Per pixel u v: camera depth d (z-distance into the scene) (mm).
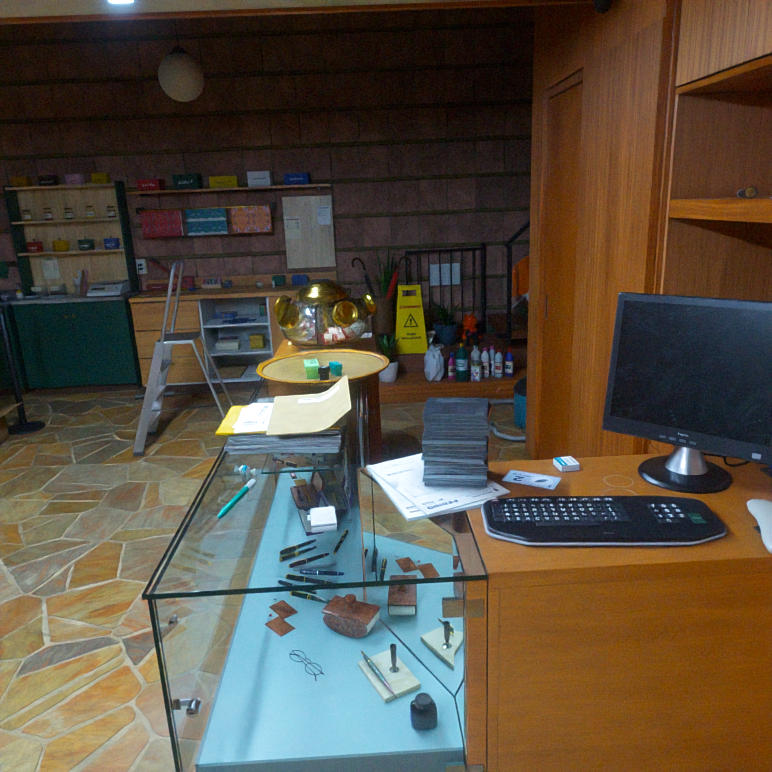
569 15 3044
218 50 5728
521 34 5784
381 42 5760
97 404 5746
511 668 1203
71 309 5853
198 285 6161
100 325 5903
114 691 2306
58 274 6173
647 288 2364
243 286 6169
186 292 5909
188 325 5763
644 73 2274
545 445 3967
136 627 2654
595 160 2783
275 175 6035
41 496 3923
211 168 5996
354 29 5721
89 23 5628
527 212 6214
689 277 2318
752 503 1302
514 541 1235
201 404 5615
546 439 3937
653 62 2202
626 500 1353
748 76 1848
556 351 3638
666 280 2318
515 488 1469
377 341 5394
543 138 3594
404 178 6083
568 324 3399
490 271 6356
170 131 5894
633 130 2388
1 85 5742
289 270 6280
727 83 1960
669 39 2137
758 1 1697
